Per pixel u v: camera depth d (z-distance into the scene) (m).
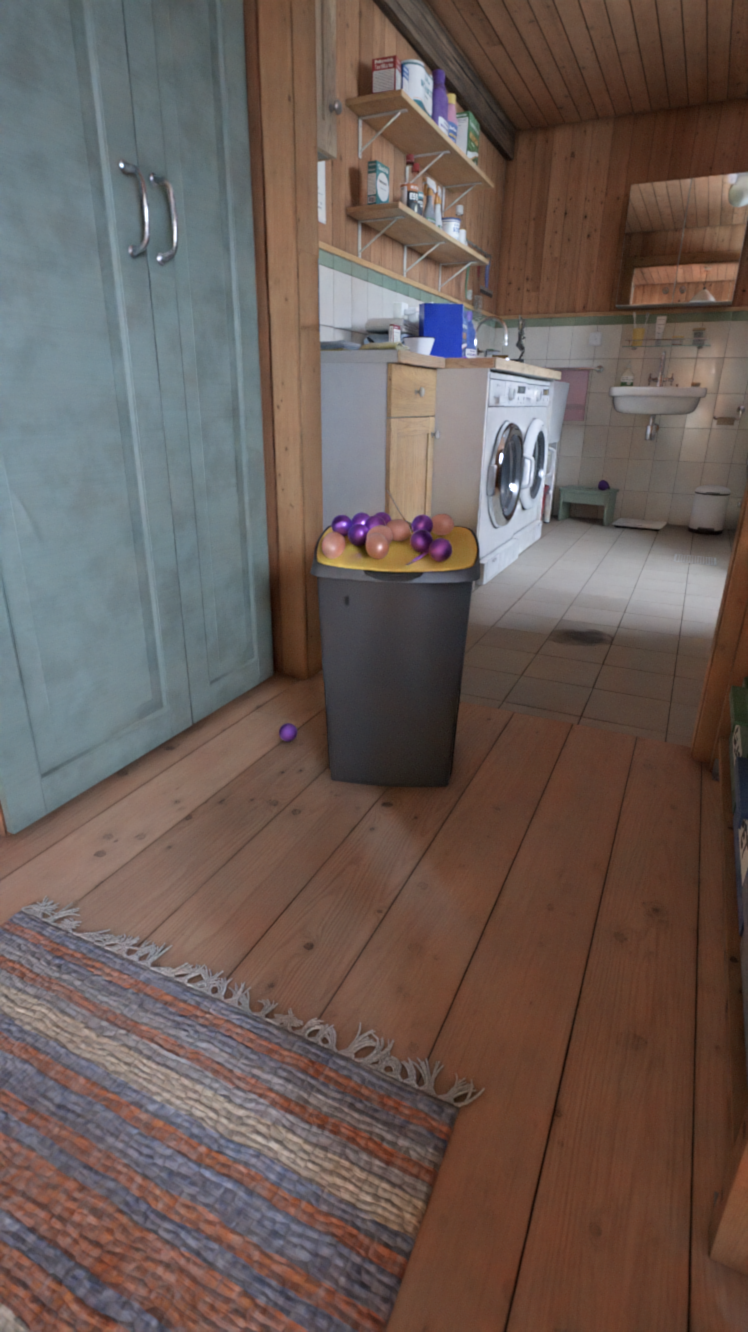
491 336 4.463
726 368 4.033
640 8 2.810
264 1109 0.739
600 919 1.027
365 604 1.222
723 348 4.007
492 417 2.661
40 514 1.126
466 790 1.364
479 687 1.858
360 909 1.040
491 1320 0.577
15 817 1.182
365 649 1.257
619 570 3.195
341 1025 0.847
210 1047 0.809
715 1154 0.707
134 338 1.242
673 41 3.061
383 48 2.643
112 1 1.086
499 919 1.025
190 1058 0.795
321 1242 0.623
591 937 0.993
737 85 3.471
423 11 2.795
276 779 1.393
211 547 1.549
